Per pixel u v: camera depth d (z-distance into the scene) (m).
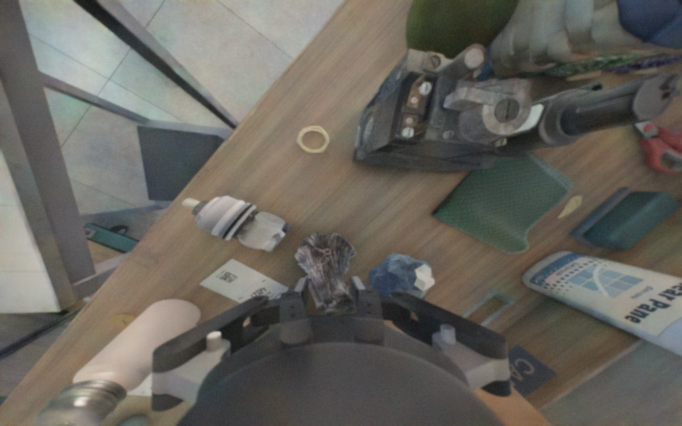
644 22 0.094
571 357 0.257
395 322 0.113
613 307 0.204
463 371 0.062
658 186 0.273
